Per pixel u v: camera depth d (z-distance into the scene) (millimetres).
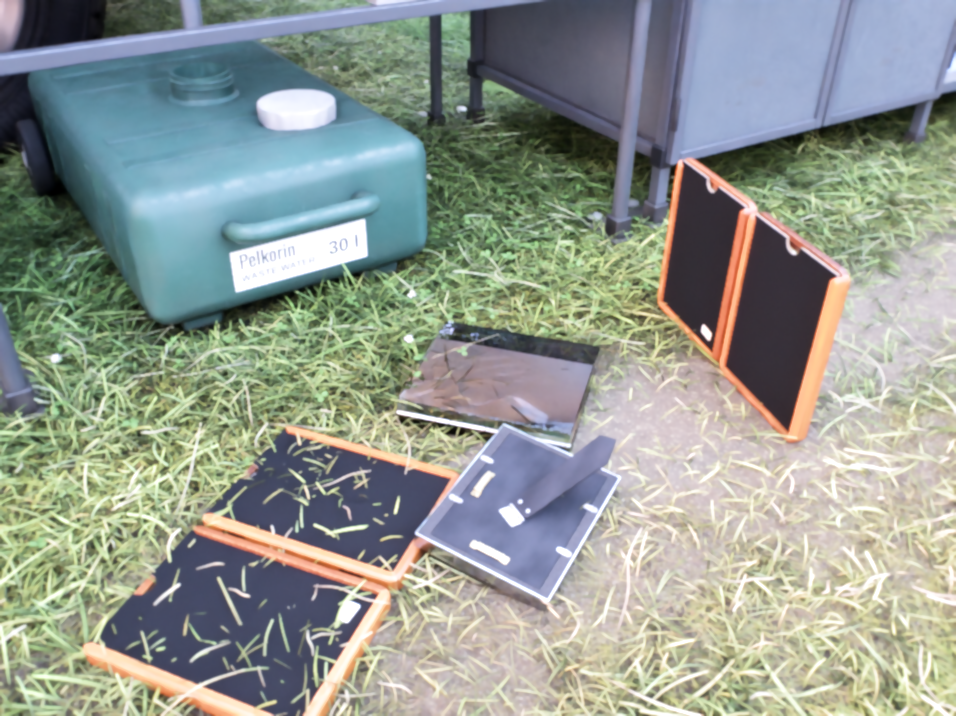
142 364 987
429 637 683
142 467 844
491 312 1034
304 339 1025
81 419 901
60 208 1328
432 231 1203
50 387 892
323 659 652
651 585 729
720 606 712
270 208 990
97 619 693
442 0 933
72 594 714
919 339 1049
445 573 739
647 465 854
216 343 1003
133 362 990
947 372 992
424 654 671
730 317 946
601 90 1339
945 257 1228
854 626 693
